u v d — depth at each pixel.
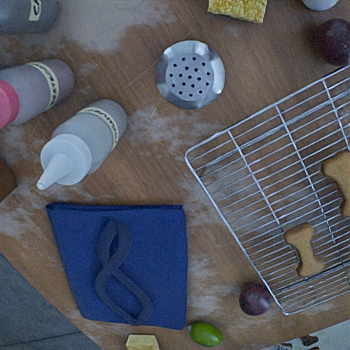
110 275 0.464
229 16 0.311
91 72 0.352
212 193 0.381
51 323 2.086
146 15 0.318
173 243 0.438
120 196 0.428
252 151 0.352
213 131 0.374
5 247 0.502
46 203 0.446
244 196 0.412
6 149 0.410
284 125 0.336
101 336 0.599
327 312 0.514
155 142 0.387
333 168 0.338
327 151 0.372
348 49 0.263
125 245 0.431
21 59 0.349
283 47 0.321
